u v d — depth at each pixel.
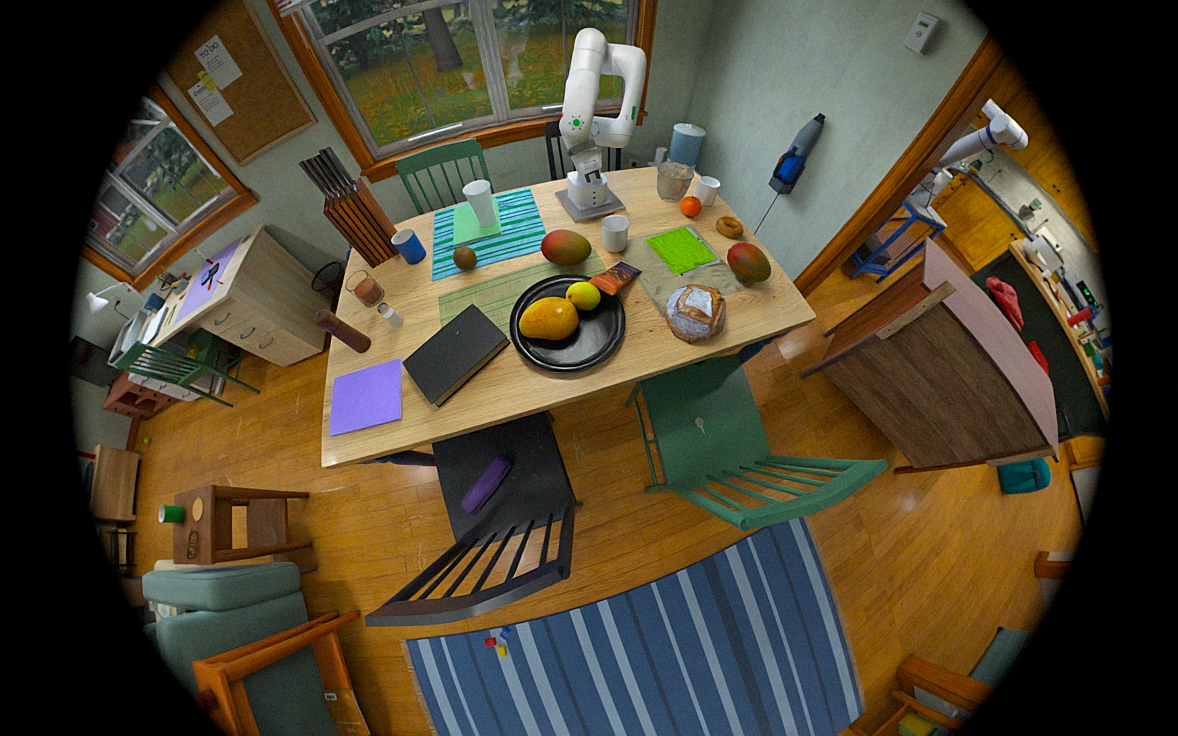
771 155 1.029
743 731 0.660
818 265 1.011
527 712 0.742
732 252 0.709
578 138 0.550
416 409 0.583
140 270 0.684
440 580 0.470
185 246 0.806
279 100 0.632
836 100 0.636
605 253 0.786
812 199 0.932
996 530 0.869
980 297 0.645
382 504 1.119
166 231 0.694
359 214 0.622
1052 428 0.385
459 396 0.598
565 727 0.714
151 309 0.736
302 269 1.353
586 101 0.490
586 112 0.506
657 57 1.065
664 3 0.809
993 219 1.499
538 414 0.877
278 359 1.314
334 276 1.609
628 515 1.136
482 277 0.748
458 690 0.768
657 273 0.752
